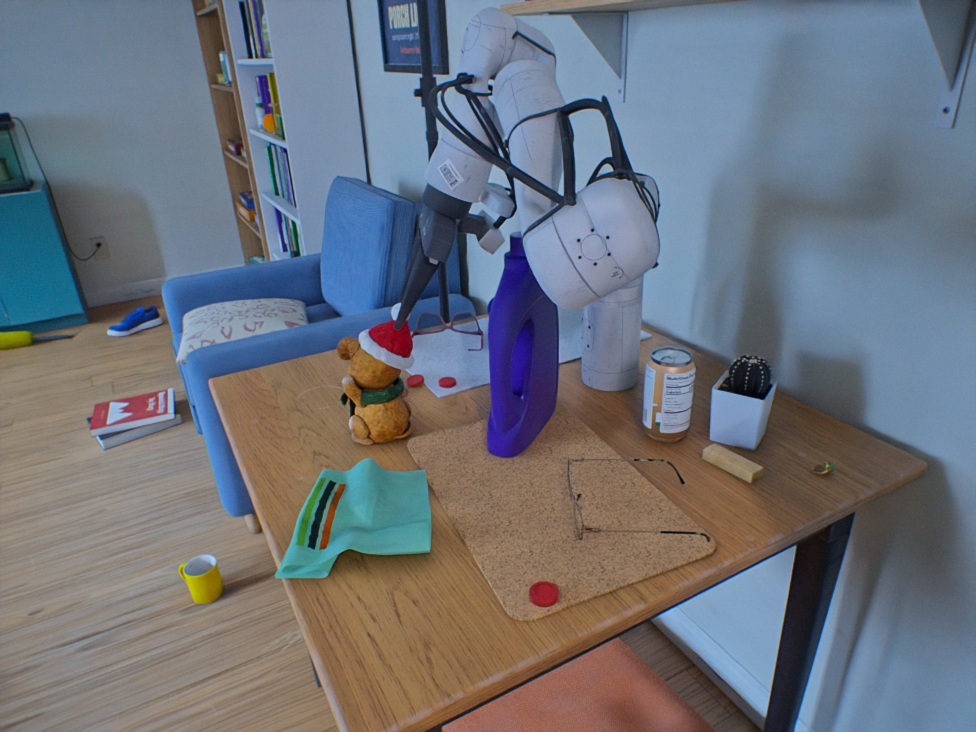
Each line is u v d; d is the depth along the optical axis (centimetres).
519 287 84.6
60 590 173.9
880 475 84.2
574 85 136.7
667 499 80.9
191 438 241.5
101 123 347.7
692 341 124.6
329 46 235.7
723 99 105.0
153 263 384.3
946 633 93.5
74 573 179.5
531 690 128.9
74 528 197.0
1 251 316.6
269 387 112.8
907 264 85.9
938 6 69.6
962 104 75.8
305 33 230.5
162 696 143.8
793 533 75.7
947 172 79.0
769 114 98.4
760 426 88.4
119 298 381.1
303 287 236.7
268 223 322.9
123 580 176.5
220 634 158.8
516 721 122.9
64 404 269.2
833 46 87.4
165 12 343.5
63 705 142.5
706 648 141.7
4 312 326.2
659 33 113.2
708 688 140.8
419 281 84.4
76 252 363.6
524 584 69.0
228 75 327.3
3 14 313.1
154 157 365.1
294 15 226.8
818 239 96.3
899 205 84.9
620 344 103.6
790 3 91.2
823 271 96.9
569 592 67.8
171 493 211.3
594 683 129.9
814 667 117.3
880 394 93.6
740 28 99.1
